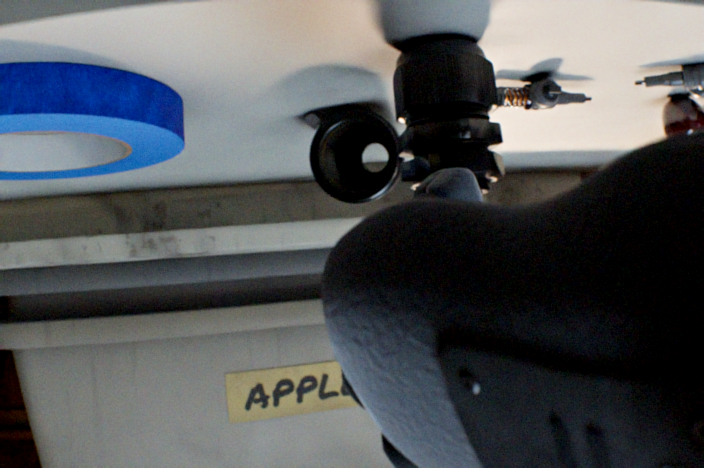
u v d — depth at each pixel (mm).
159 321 511
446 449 91
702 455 52
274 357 563
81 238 433
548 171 568
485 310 71
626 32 201
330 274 98
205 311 525
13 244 422
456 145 197
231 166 413
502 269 70
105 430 513
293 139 347
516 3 175
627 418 57
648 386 54
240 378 553
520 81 261
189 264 523
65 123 197
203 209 491
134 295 526
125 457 519
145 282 510
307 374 573
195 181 461
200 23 173
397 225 88
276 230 462
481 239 75
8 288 473
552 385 64
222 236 454
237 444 553
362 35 196
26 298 494
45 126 197
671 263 52
